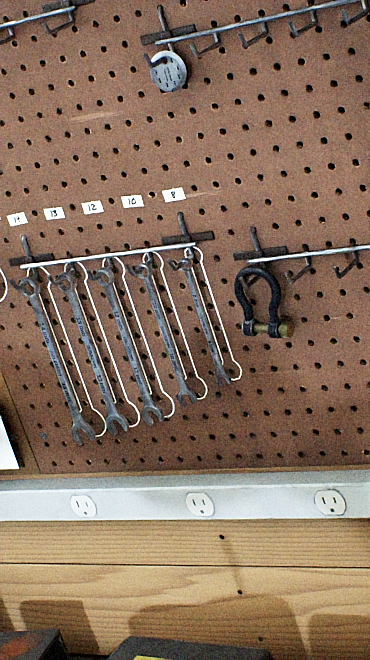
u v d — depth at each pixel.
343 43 1.285
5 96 1.489
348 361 1.436
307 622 1.622
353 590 1.568
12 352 1.648
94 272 1.542
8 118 1.500
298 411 1.493
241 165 1.392
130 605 1.747
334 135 1.330
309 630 1.626
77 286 1.558
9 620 1.868
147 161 1.442
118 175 1.466
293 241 1.403
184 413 1.568
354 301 1.401
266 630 1.657
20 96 1.480
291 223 1.395
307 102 1.328
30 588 1.820
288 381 1.482
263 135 1.366
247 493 1.539
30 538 1.777
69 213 1.518
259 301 1.454
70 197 1.508
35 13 1.426
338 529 1.540
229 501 1.556
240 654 1.538
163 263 1.490
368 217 1.352
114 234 1.503
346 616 1.590
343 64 1.294
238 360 1.500
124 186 1.469
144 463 1.629
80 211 1.510
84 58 1.422
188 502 1.583
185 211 1.447
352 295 1.399
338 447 1.490
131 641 1.630
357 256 1.373
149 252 1.487
